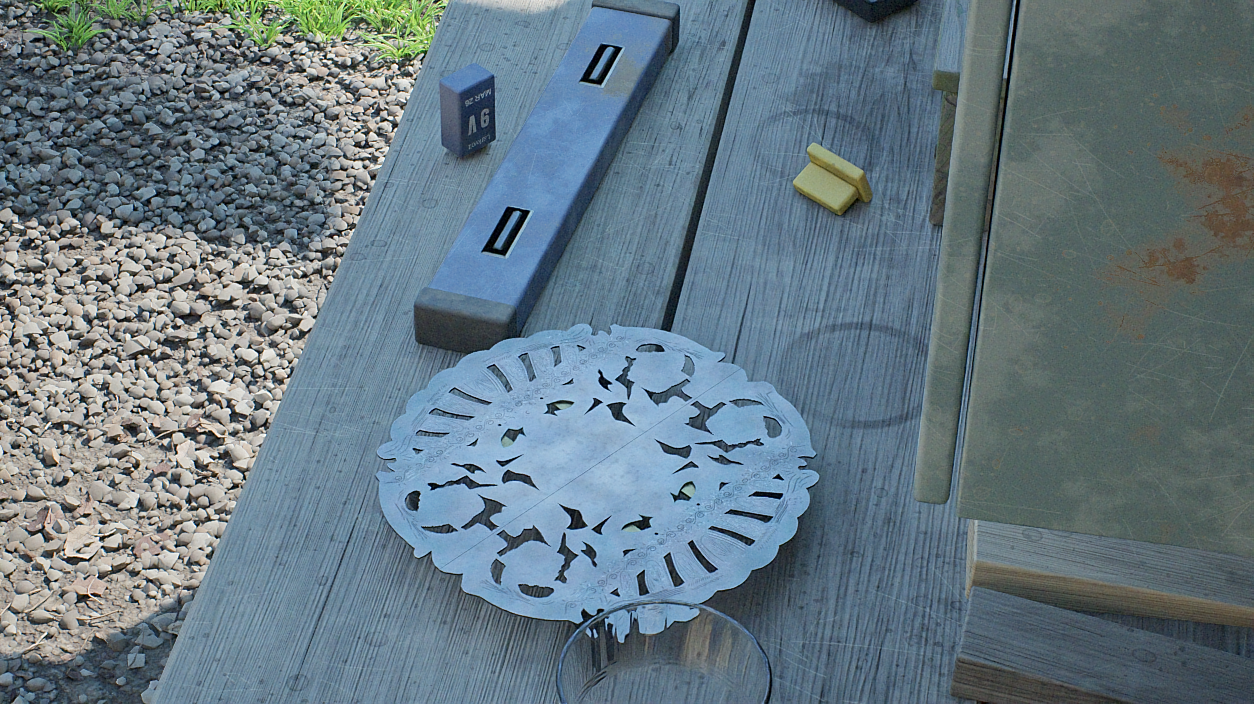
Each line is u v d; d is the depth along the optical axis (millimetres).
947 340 800
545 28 1533
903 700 1133
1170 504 823
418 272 1356
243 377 2522
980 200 765
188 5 3012
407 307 1333
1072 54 726
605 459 1216
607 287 1348
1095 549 1178
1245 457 806
